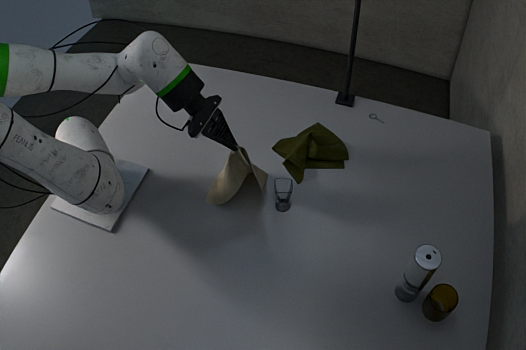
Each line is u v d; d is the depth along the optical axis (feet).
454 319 3.070
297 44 10.187
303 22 9.643
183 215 3.806
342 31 9.458
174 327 3.117
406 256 3.485
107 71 3.066
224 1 9.896
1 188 7.395
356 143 4.347
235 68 9.561
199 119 3.229
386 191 3.942
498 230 3.890
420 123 4.543
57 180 2.645
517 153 3.810
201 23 10.643
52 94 9.249
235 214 3.808
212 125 3.372
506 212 3.779
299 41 10.099
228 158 3.569
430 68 9.285
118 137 4.465
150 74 2.967
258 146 4.336
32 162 2.441
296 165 4.033
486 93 5.584
